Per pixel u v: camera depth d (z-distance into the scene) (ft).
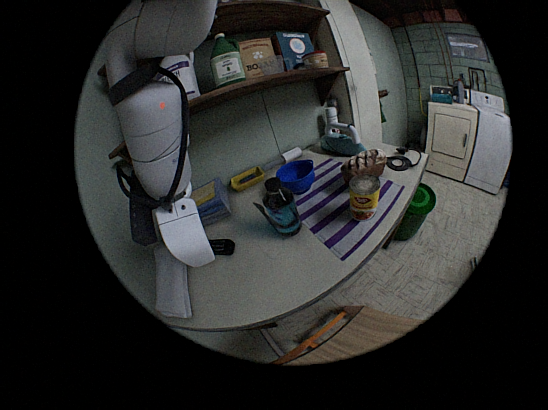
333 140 2.152
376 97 2.884
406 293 0.872
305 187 1.394
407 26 3.171
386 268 1.798
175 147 0.313
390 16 3.611
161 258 0.595
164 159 0.275
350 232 0.881
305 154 2.454
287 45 1.720
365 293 1.435
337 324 0.875
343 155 1.992
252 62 1.659
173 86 0.259
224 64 1.191
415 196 2.056
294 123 2.498
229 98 1.659
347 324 0.241
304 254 0.816
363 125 2.740
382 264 1.955
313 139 2.786
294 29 1.994
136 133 0.176
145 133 0.197
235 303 0.431
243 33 1.648
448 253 0.929
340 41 2.014
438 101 2.724
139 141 0.190
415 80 4.628
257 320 0.313
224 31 1.367
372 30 3.265
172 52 0.191
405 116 5.786
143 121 0.182
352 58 2.231
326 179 1.629
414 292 0.754
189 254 0.268
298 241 0.944
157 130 0.227
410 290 0.877
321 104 2.684
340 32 1.962
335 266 0.656
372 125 2.947
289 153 2.289
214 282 0.586
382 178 1.304
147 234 0.211
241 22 1.303
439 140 3.062
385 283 1.440
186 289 0.422
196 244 0.296
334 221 1.037
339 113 2.777
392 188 1.115
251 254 0.881
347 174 1.241
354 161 1.257
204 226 1.229
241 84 1.188
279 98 2.254
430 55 3.093
